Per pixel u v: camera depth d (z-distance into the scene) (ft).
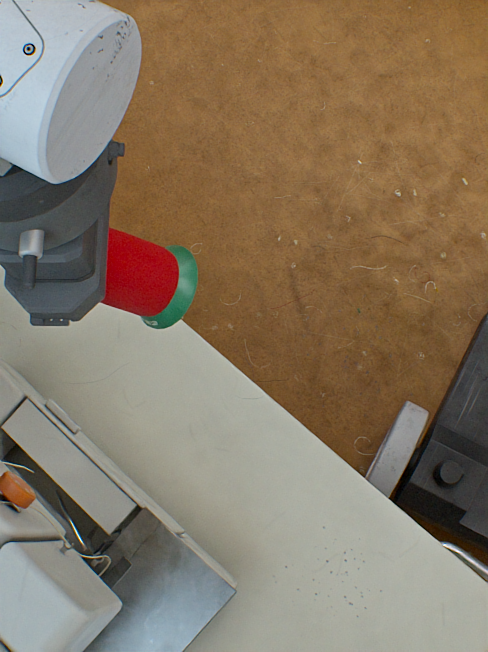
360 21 5.685
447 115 5.431
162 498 2.425
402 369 4.988
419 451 4.454
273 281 5.203
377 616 2.286
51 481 2.365
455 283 5.109
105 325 2.586
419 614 2.279
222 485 2.423
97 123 0.909
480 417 4.324
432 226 5.223
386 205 5.286
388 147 5.397
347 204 5.307
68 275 1.376
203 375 2.518
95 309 2.603
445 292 5.098
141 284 1.718
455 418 4.333
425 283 5.124
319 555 2.346
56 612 1.459
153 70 5.699
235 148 5.478
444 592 2.290
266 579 2.339
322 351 5.057
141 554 2.050
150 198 5.425
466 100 5.453
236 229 5.318
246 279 5.220
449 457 4.143
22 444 2.178
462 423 4.323
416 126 5.425
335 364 5.028
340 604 2.304
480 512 4.121
